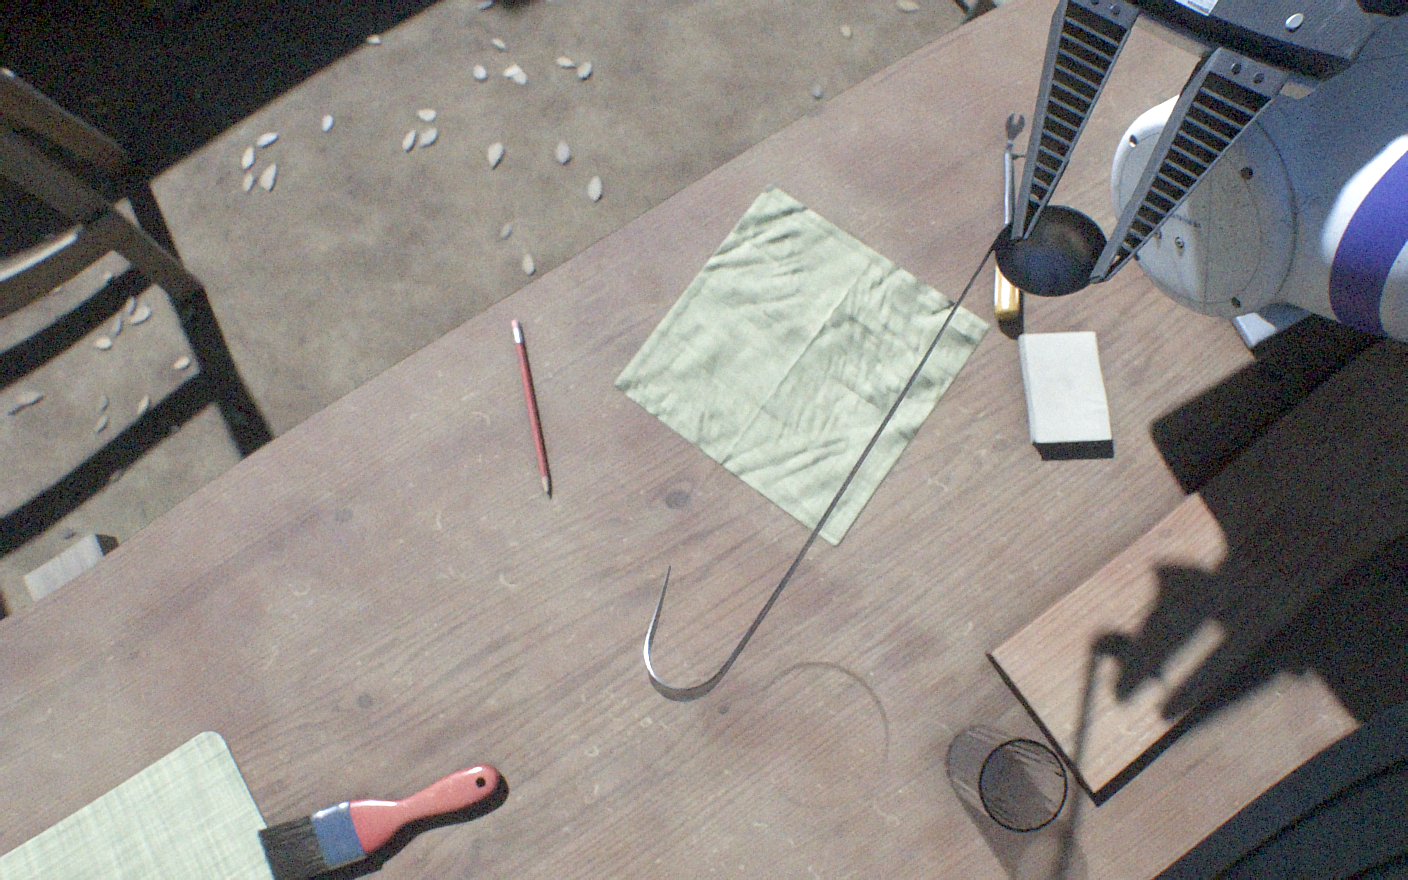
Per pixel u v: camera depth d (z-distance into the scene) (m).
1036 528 0.661
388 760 0.645
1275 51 0.359
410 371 0.718
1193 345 0.689
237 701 0.661
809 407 0.692
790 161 0.745
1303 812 1.296
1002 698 0.634
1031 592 0.651
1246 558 0.629
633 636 0.658
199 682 0.666
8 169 1.249
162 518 0.699
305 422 0.712
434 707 0.653
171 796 0.643
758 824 0.622
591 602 0.665
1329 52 0.354
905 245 0.722
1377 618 0.631
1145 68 0.753
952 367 0.694
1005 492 0.669
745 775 0.630
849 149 0.745
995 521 0.664
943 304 0.707
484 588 0.672
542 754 0.641
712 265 0.726
